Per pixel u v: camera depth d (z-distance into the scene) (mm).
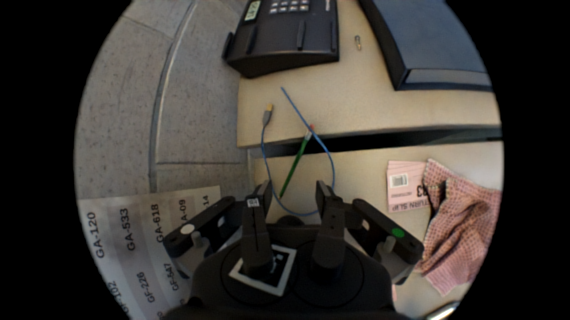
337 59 172
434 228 140
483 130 246
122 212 83
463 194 114
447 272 105
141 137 115
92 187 54
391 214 186
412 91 130
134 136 106
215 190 223
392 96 145
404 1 79
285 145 475
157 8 88
